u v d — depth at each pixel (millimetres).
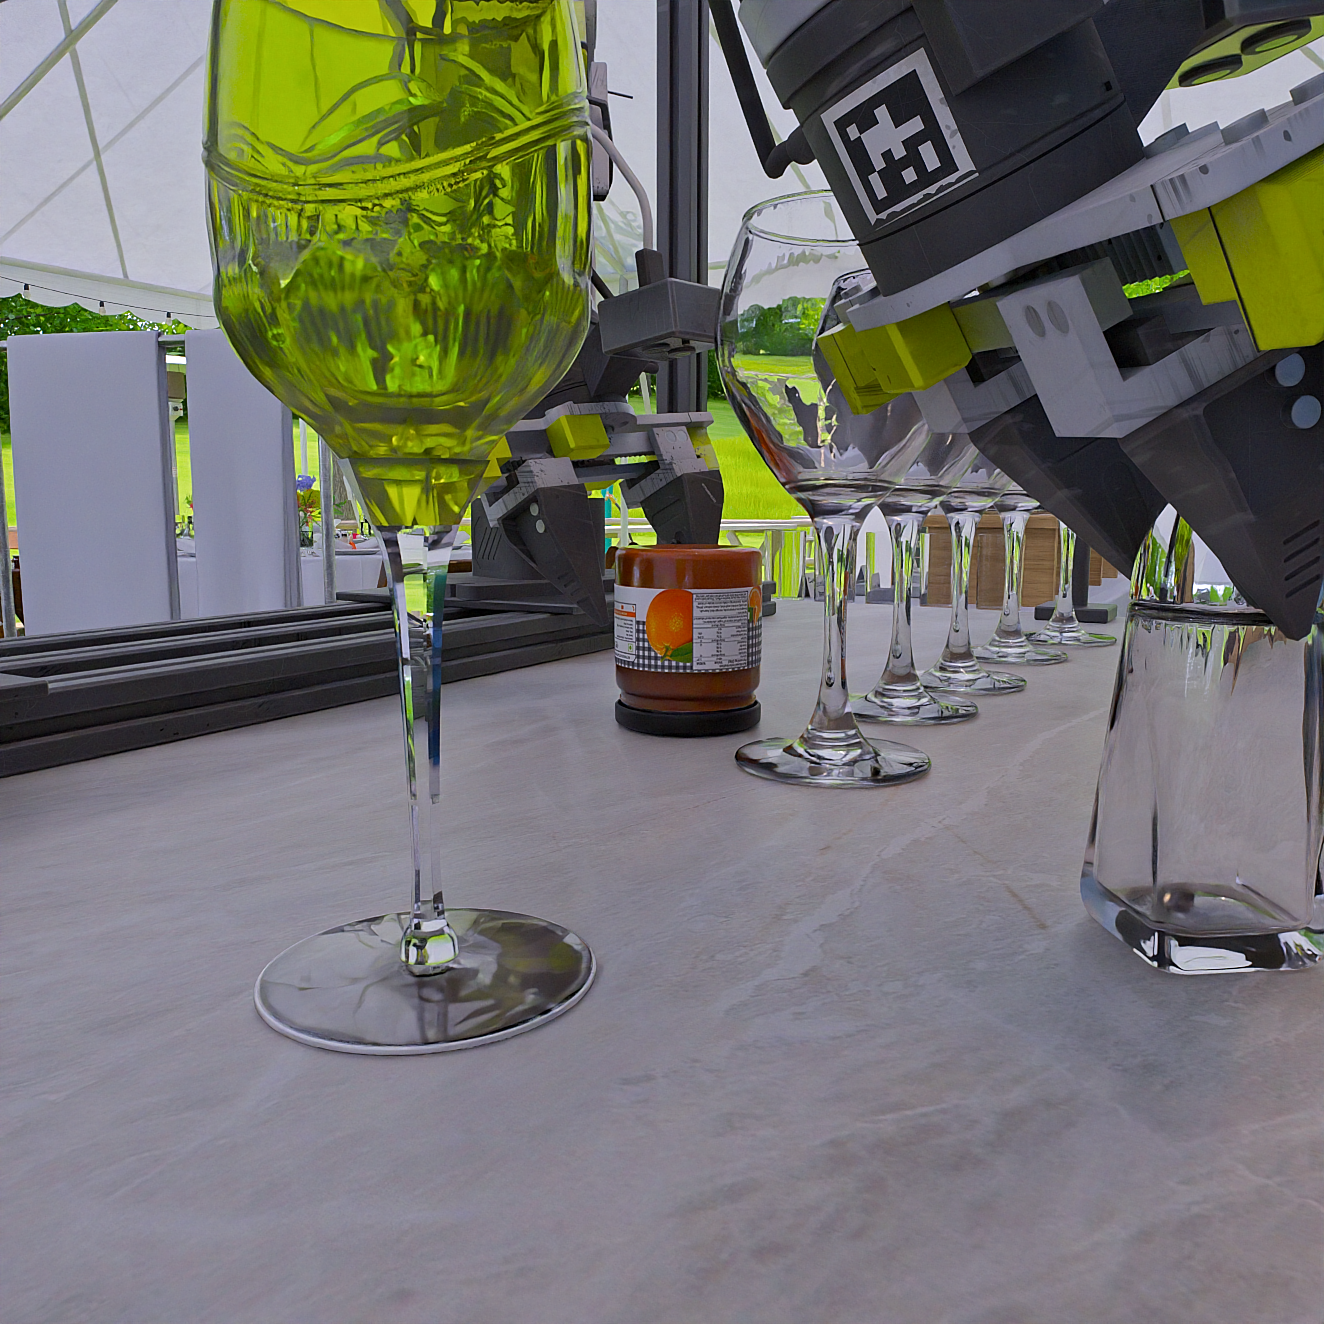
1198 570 221
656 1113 177
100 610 2473
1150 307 178
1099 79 187
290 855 307
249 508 2389
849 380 283
